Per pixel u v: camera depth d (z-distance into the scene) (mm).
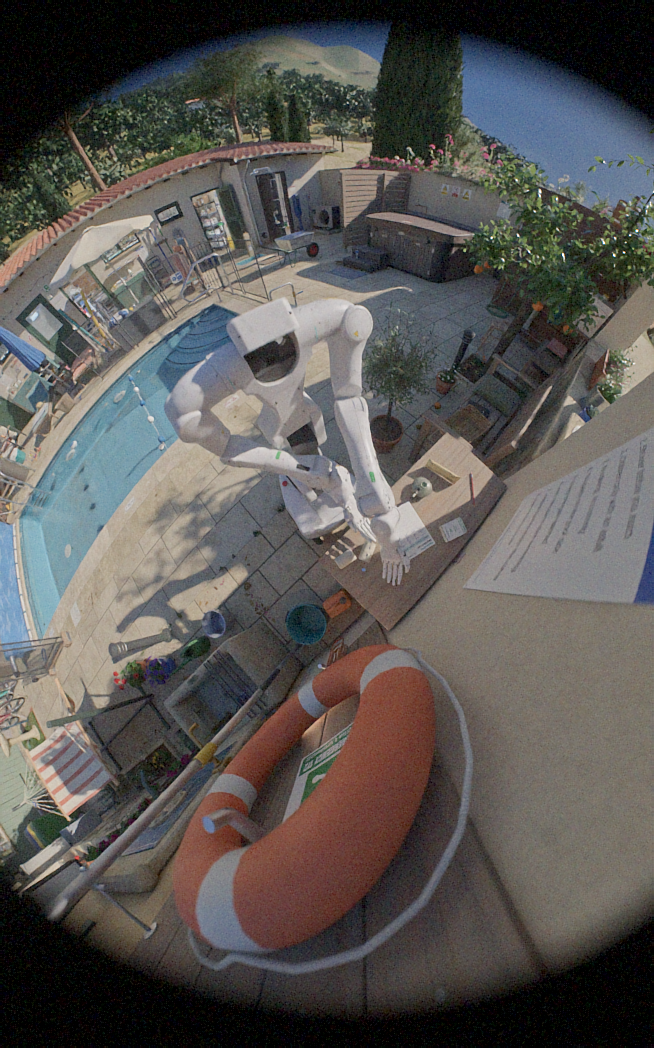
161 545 1803
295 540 1797
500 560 520
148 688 1455
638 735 57
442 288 2836
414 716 199
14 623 1258
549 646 213
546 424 1059
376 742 173
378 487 612
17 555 1785
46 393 2304
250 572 1739
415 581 839
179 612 1653
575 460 476
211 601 1680
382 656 356
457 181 1627
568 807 56
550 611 257
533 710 162
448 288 2845
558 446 662
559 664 180
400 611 814
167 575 1733
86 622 1587
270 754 369
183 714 1004
